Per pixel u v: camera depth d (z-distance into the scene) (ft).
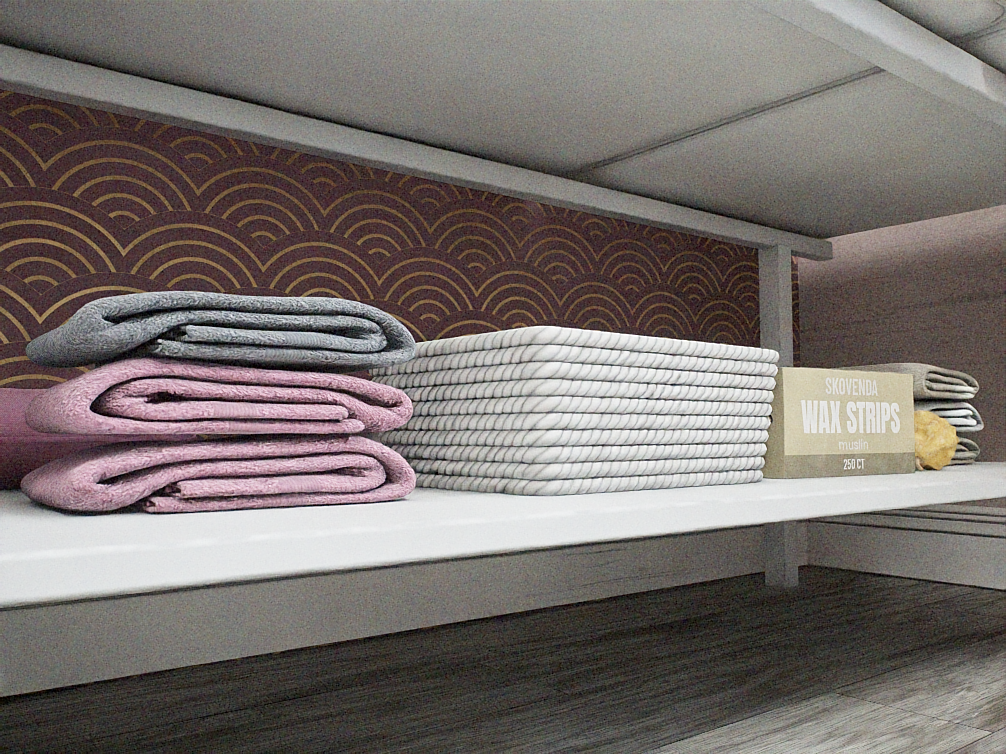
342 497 1.661
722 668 3.170
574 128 3.344
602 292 4.620
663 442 2.104
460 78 2.883
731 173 3.888
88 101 2.733
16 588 1.001
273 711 2.692
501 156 3.710
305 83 2.886
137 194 3.177
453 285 4.026
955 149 3.606
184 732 2.504
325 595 3.503
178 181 3.271
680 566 4.820
